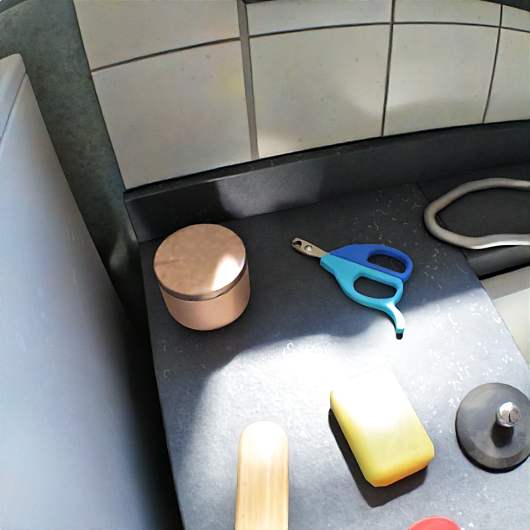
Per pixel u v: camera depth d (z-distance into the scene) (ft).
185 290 1.228
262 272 1.504
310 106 1.416
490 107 1.558
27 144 0.907
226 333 1.374
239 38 1.199
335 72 1.340
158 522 1.265
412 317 1.365
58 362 0.850
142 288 1.884
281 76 1.313
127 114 1.280
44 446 0.669
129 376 1.477
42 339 0.795
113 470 1.004
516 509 0.979
